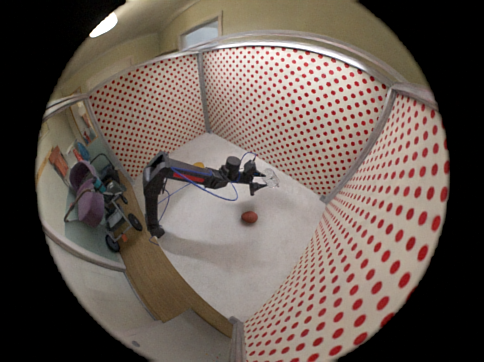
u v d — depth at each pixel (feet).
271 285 1.306
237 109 2.443
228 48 1.563
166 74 1.788
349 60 0.648
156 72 1.597
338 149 1.523
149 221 1.338
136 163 2.329
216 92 2.501
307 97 1.420
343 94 1.039
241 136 2.872
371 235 0.477
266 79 1.635
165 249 1.567
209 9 1.489
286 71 1.353
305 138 1.841
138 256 3.376
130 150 2.065
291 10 0.880
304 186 2.414
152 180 0.985
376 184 0.708
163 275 3.129
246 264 1.526
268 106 1.946
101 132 1.262
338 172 1.709
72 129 2.099
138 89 1.534
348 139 1.327
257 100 2.007
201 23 2.070
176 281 3.079
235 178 1.798
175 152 3.043
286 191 2.339
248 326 0.745
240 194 2.292
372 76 0.589
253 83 1.825
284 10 0.952
